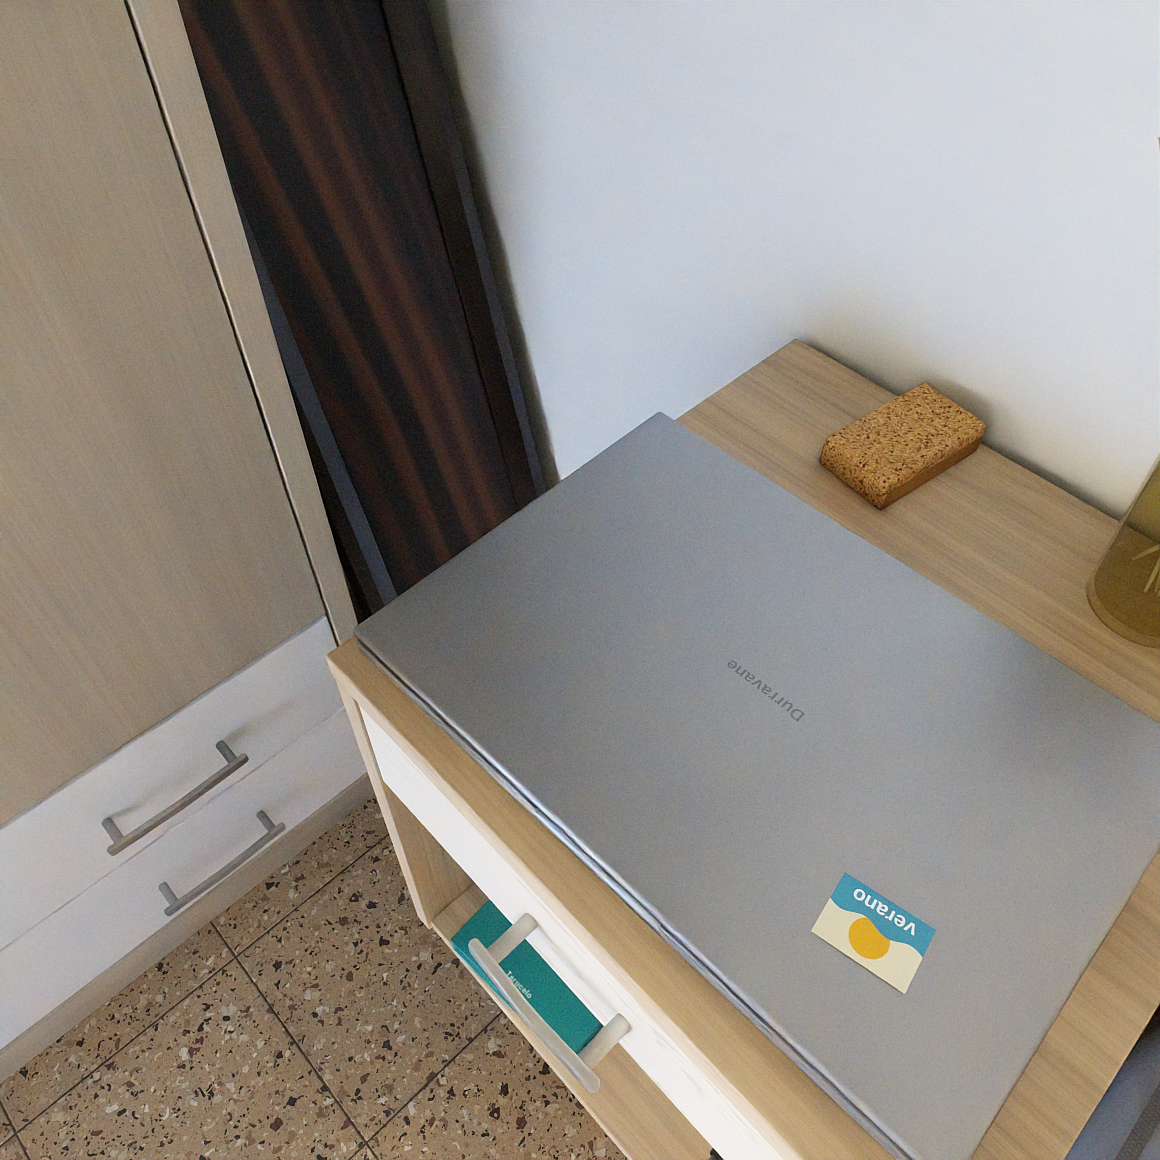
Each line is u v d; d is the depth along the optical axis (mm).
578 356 885
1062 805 412
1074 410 546
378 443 870
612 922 399
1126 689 476
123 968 985
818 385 624
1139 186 458
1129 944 396
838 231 599
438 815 500
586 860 409
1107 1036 373
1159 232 463
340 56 717
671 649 463
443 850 697
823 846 399
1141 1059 548
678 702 444
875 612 478
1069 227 493
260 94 689
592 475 539
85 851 839
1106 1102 550
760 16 558
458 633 467
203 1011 1028
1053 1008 359
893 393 636
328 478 832
